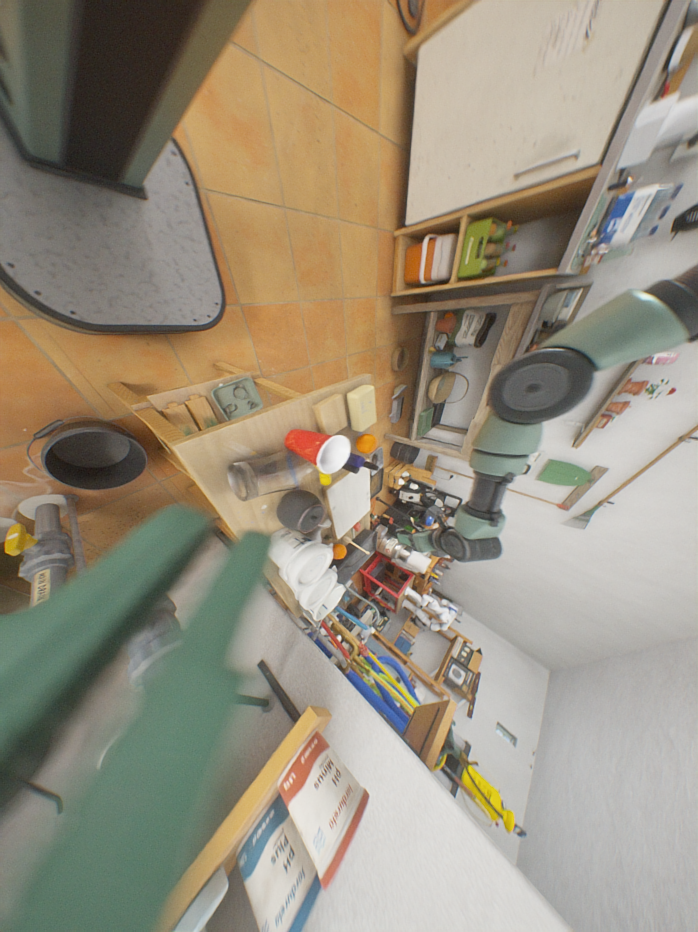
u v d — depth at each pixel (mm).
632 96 724
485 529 370
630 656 2387
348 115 920
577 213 1220
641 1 659
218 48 248
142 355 776
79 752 618
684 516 1608
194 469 333
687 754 1588
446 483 2810
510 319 1236
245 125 726
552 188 923
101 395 746
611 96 754
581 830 1942
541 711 3163
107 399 760
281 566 482
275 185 843
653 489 1634
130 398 664
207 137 681
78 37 235
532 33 778
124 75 270
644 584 1997
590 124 800
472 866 448
